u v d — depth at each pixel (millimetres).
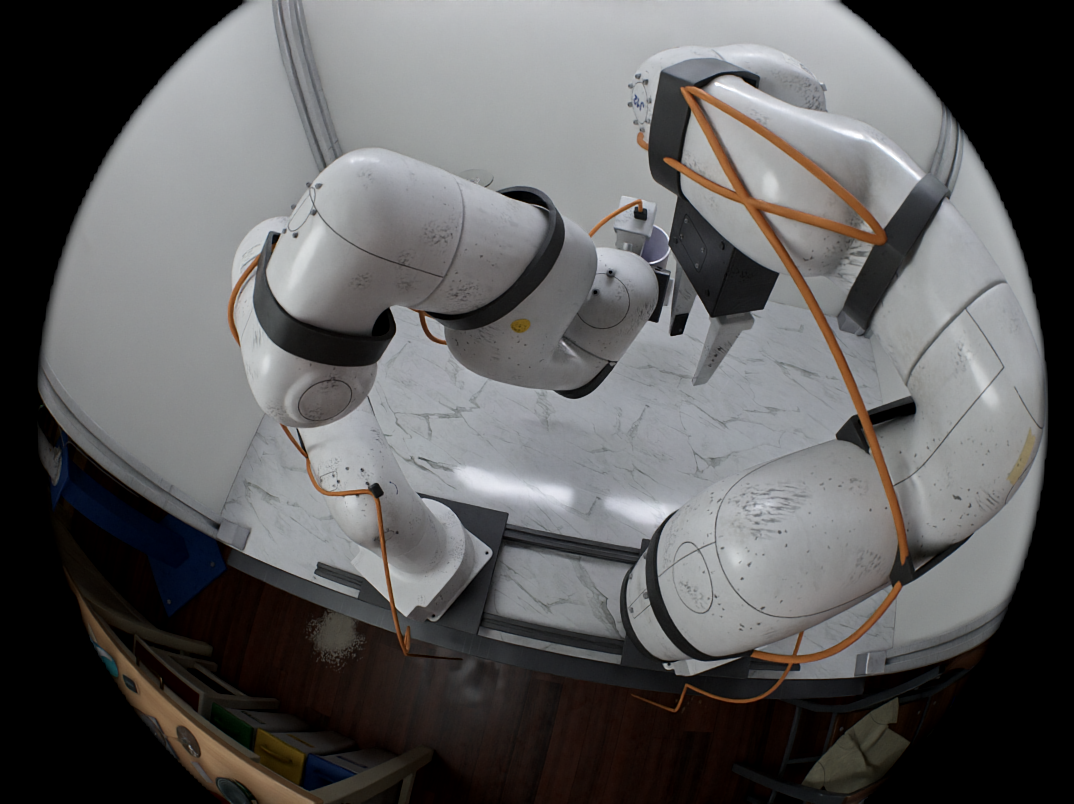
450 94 650
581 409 771
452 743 1165
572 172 749
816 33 398
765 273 310
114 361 425
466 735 1179
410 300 233
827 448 183
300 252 188
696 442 733
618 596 619
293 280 193
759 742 1105
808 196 148
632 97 234
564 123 668
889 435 178
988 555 357
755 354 817
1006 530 326
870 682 1141
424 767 1119
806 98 194
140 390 484
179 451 579
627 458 724
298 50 537
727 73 171
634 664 546
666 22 476
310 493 709
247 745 787
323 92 656
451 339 312
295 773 766
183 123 411
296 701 1208
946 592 437
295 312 200
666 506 682
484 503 695
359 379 248
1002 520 343
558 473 716
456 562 552
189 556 1442
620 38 518
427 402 788
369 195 182
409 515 418
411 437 755
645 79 209
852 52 393
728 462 713
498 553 634
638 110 231
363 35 551
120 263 396
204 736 470
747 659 536
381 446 424
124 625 827
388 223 189
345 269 192
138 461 459
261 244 254
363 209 182
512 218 246
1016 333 94
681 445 731
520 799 1066
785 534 155
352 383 244
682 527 198
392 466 417
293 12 462
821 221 141
